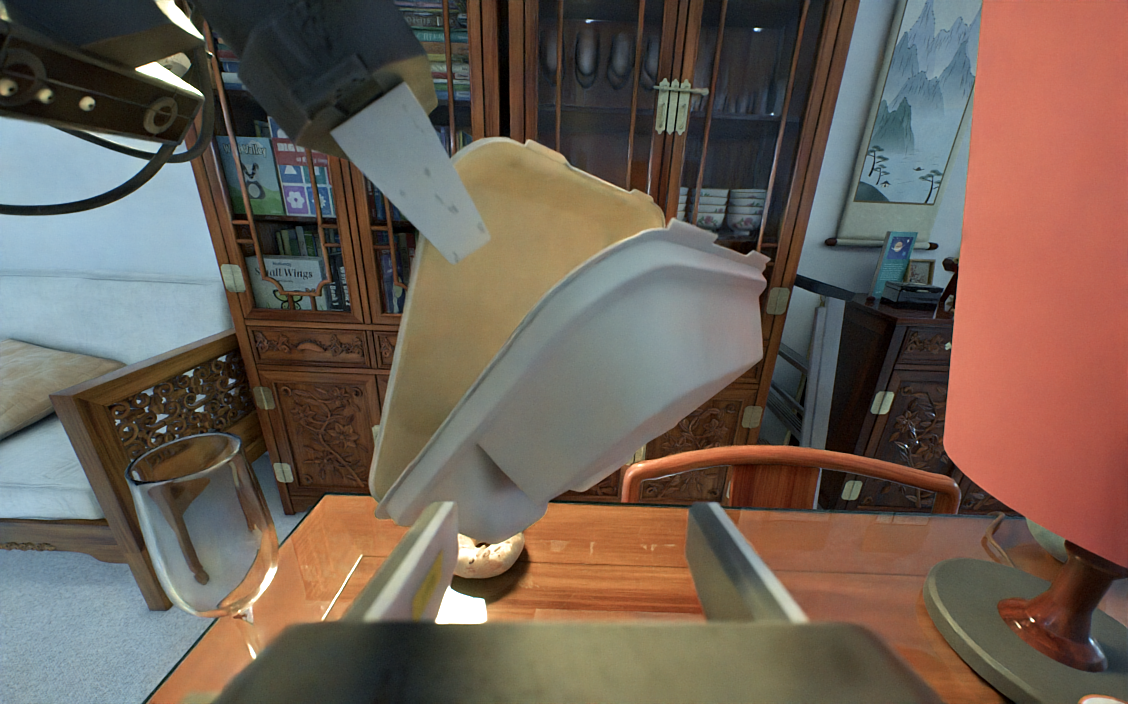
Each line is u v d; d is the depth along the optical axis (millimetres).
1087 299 232
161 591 1193
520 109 1091
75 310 1463
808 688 53
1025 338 267
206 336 1495
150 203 1556
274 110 129
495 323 285
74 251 1621
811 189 1159
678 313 154
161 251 1620
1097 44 209
